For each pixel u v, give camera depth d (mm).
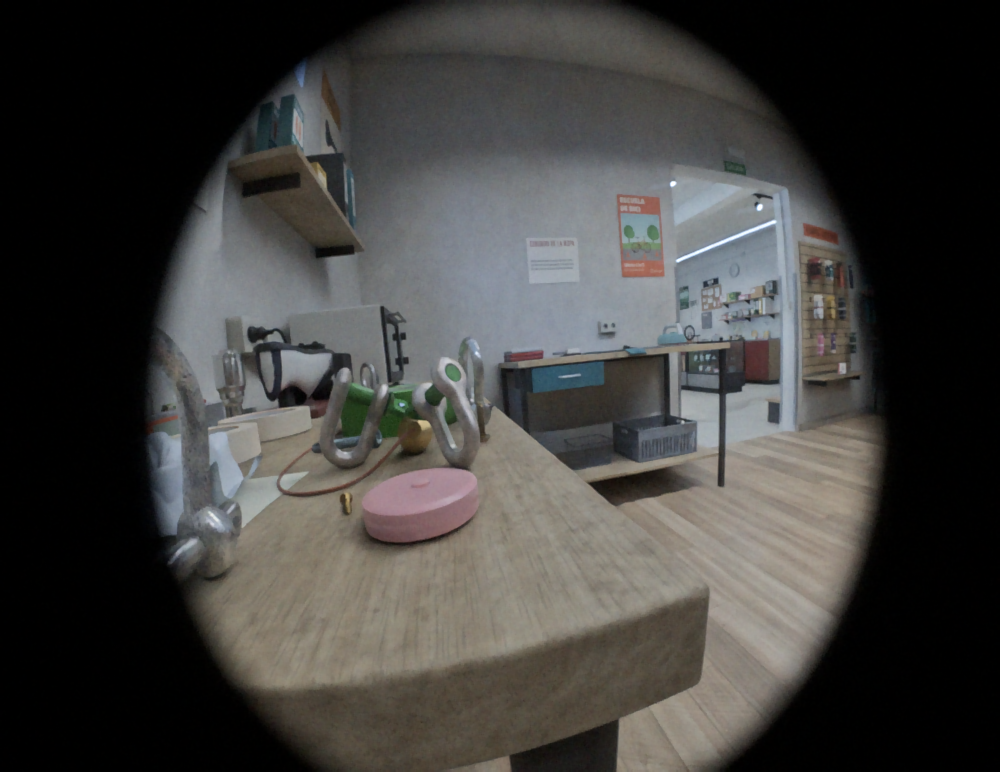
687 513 1969
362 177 2137
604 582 91
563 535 118
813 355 3195
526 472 186
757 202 4796
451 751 72
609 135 2479
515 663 72
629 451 2495
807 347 3159
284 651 72
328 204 1031
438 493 131
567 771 95
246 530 138
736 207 5335
